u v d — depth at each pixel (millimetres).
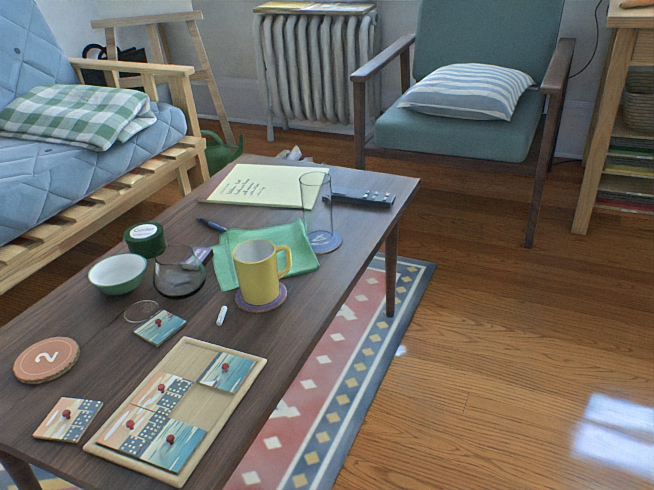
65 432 761
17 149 1740
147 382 829
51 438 757
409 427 1270
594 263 1764
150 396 802
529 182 2269
